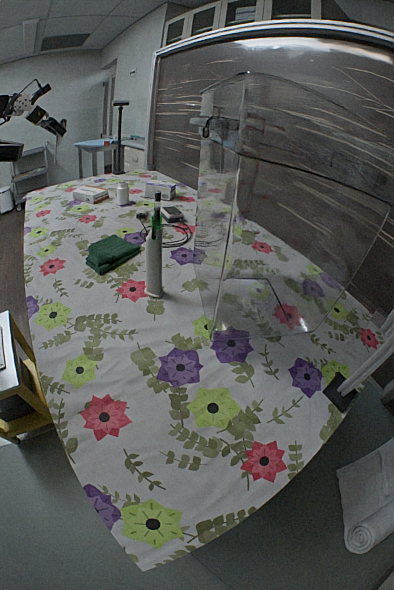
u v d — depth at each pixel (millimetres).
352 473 716
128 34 1248
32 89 1702
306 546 467
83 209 777
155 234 391
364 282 513
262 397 338
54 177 2909
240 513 200
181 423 300
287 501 686
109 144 1669
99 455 247
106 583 302
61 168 2886
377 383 1162
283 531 563
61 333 386
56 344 367
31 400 632
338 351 414
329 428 293
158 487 226
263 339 426
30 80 1569
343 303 531
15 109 358
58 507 567
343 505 590
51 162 2716
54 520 508
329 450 867
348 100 326
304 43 293
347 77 282
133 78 1555
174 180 1105
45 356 345
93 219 718
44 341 367
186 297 489
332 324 471
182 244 634
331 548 414
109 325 415
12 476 599
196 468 251
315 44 272
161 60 776
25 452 719
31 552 312
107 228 676
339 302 532
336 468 781
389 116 260
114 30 1201
